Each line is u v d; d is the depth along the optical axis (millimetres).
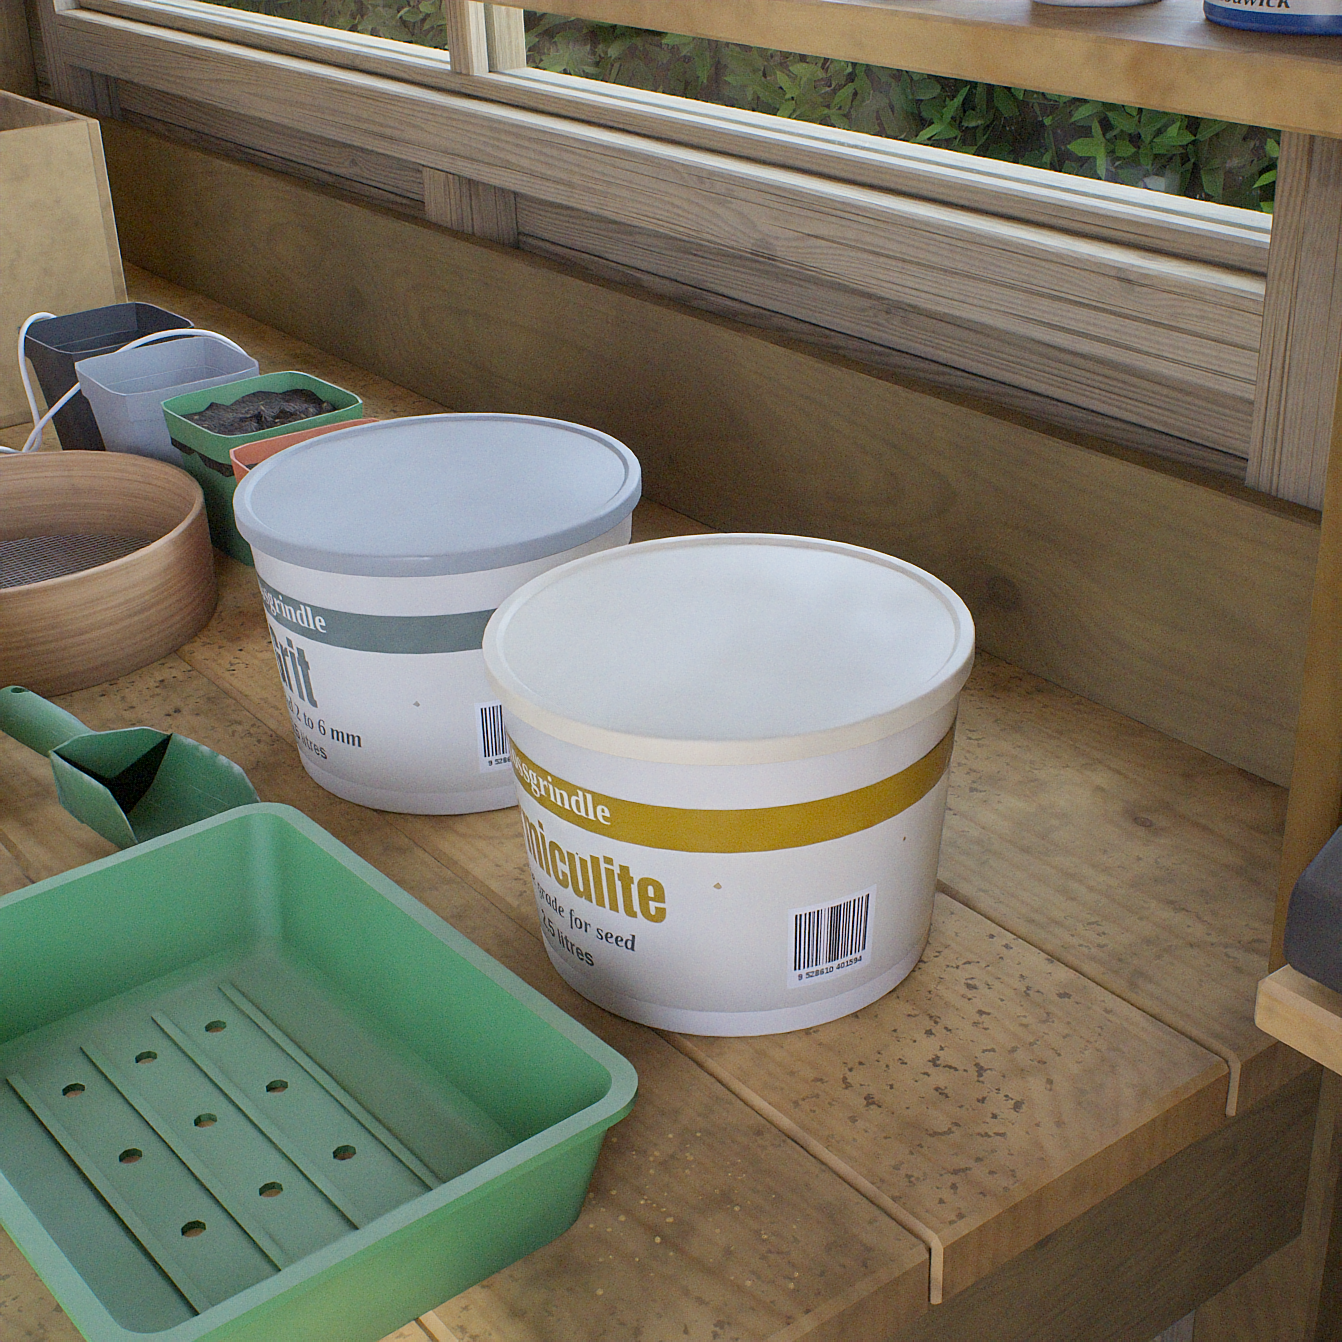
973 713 892
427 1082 655
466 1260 560
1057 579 892
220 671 959
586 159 1125
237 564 1082
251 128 1572
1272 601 795
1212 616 823
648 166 1078
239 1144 633
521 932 743
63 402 1174
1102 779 833
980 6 684
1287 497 794
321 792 847
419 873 784
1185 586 831
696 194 1051
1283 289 765
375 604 773
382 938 672
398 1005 669
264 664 965
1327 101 555
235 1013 698
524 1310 567
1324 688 643
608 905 665
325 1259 511
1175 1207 731
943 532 946
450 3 1236
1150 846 783
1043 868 771
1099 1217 699
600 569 743
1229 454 873
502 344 1231
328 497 823
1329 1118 773
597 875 661
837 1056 668
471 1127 634
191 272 1601
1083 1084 650
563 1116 599
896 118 1697
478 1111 636
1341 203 733
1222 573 812
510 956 729
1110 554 860
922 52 677
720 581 729
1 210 1259
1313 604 636
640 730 620
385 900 667
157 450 1122
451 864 793
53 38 1738
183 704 928
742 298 1119
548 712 635
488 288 1225
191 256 1591
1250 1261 784
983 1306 671
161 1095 657
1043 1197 613
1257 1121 747
